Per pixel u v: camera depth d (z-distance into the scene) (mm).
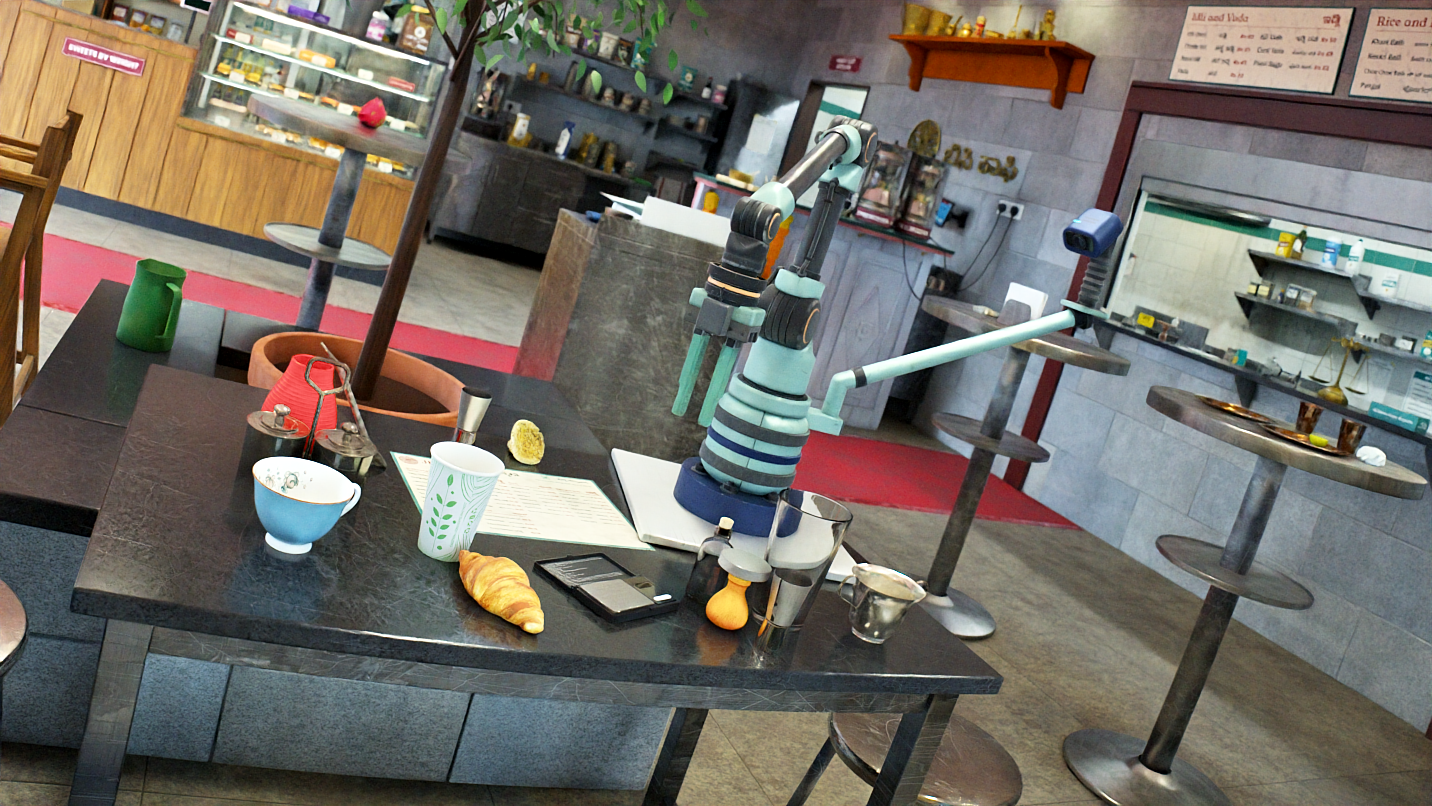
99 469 1524
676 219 3282
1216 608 2353
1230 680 3279
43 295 3487
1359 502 3680
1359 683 3460
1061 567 4139
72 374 1847
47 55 4760
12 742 1420
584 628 985
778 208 1174
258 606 825
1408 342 6072
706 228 3326
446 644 875
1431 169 3778
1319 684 3449
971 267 6244
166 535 883
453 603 951
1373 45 4132
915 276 5810
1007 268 5952
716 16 8644
